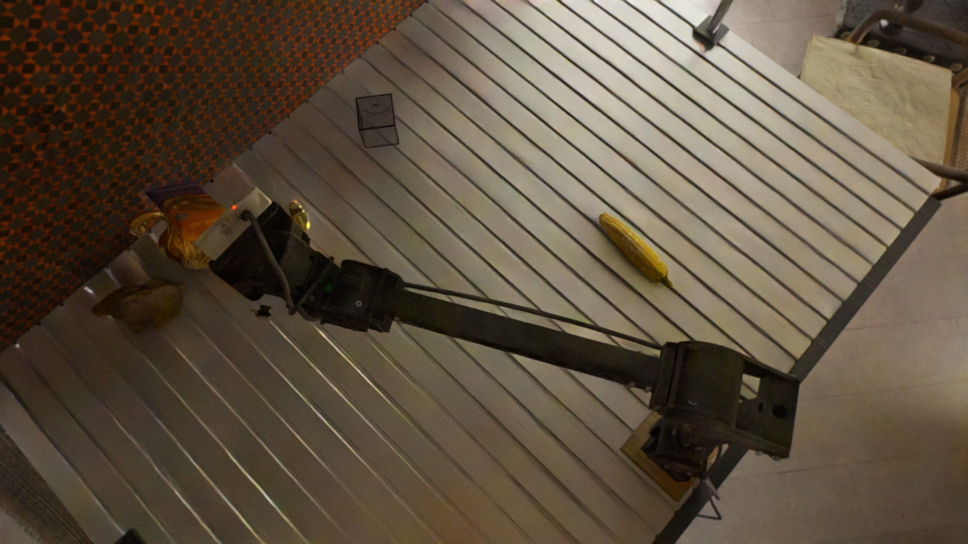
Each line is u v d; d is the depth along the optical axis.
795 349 1.225
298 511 1.131
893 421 2.023
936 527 1.923
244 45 1.153
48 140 0.980
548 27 1.467
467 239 1.298
